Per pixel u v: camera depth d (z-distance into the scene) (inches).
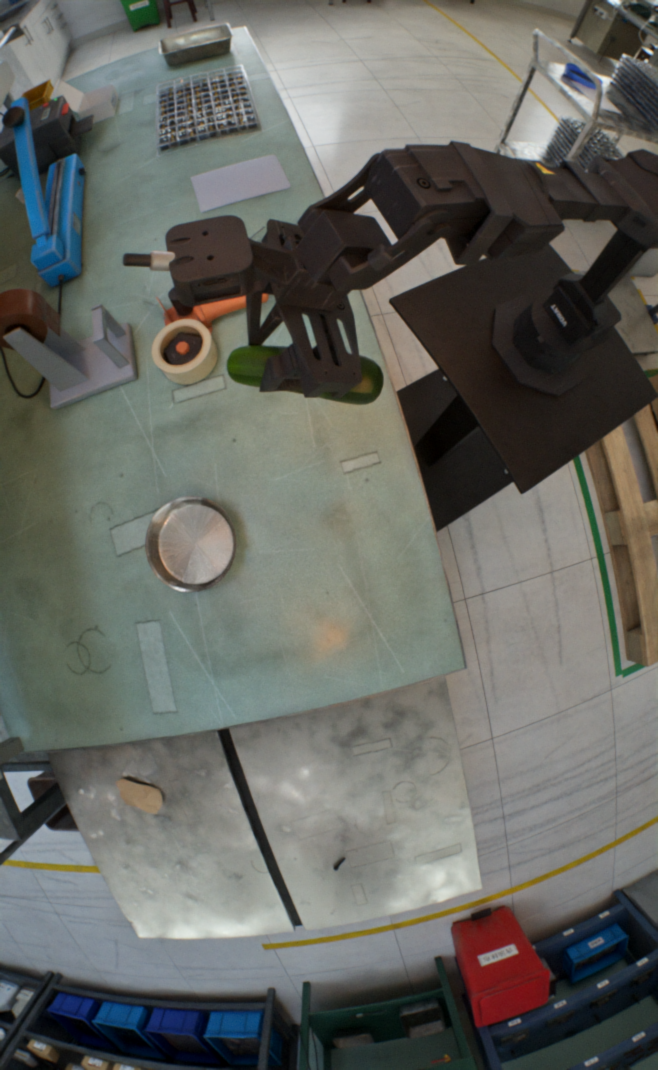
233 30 27.40
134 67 27.10
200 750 27.14
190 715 24.53
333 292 9.50
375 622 24.78
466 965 43.47
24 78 41.49
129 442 25.17
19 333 17.13
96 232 25.88
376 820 26.95
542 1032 33.69
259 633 24.74
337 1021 45.64
